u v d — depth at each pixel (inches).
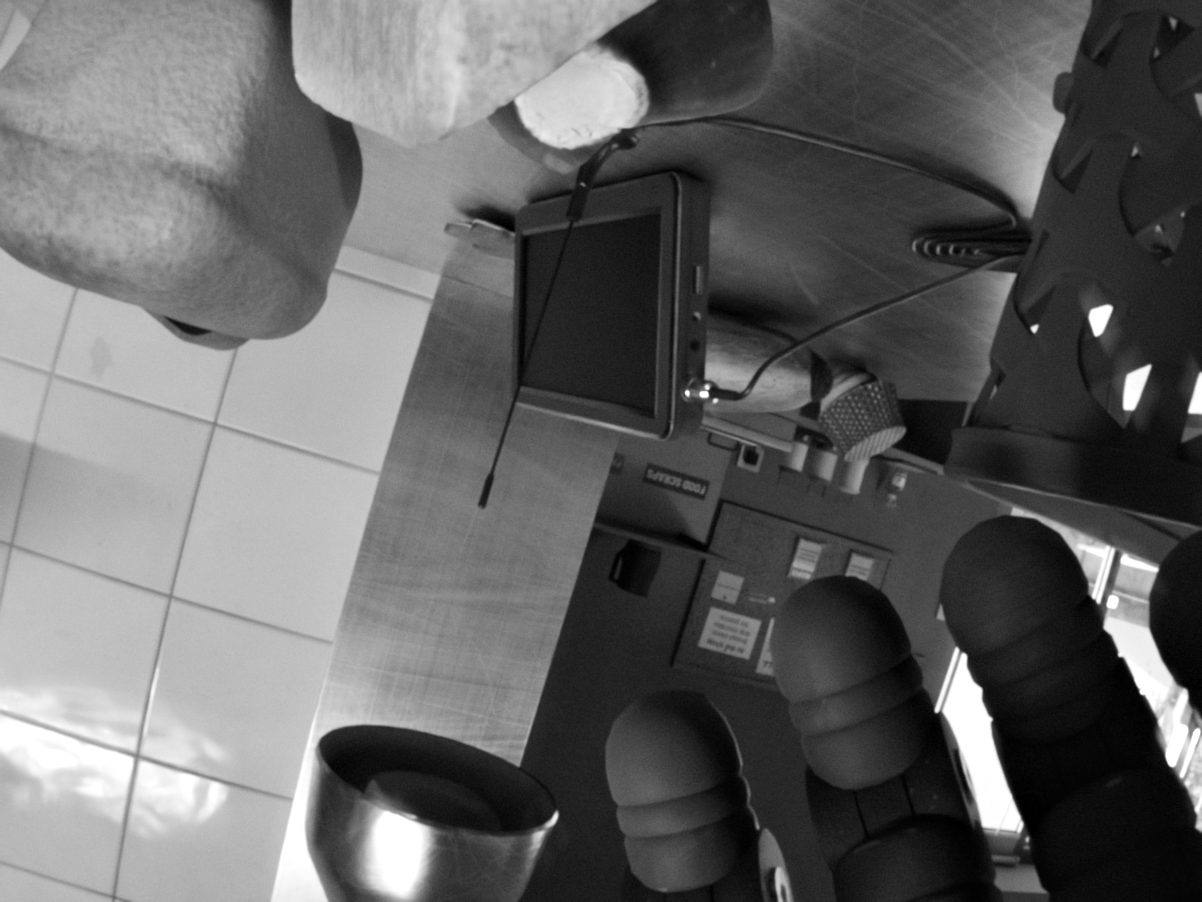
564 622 134.85
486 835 23.67
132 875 41.06
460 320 38.61
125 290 12.01
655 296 16.87
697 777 3.58
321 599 42.49
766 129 12.93
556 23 4.91
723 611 139.72
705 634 139.33
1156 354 4.07
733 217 18.12
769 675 142.28
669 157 15.72
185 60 11.07
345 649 38.44
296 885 38.54
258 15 11.24
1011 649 3.06
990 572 3.10
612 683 137.14
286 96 12.16
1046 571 3.04
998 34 8.40
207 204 11.35
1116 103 4.58
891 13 8.80
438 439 38.75
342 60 6.38
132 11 10.99
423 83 5.03
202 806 41.73
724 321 27.31
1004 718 3.13
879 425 28.81
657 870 3.55
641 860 3.61
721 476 137.70
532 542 39.93
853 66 10.28
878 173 13.36
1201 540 2.41
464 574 39.37
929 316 20.69
